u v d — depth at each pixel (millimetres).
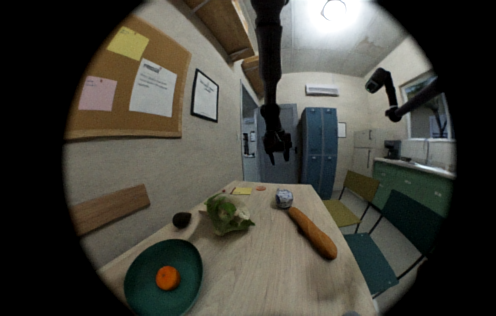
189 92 389
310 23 420
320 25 402
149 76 158
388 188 625
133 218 148
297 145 1764
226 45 513
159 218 254
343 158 1626
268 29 65
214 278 120
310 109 1297
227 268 153
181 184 398
